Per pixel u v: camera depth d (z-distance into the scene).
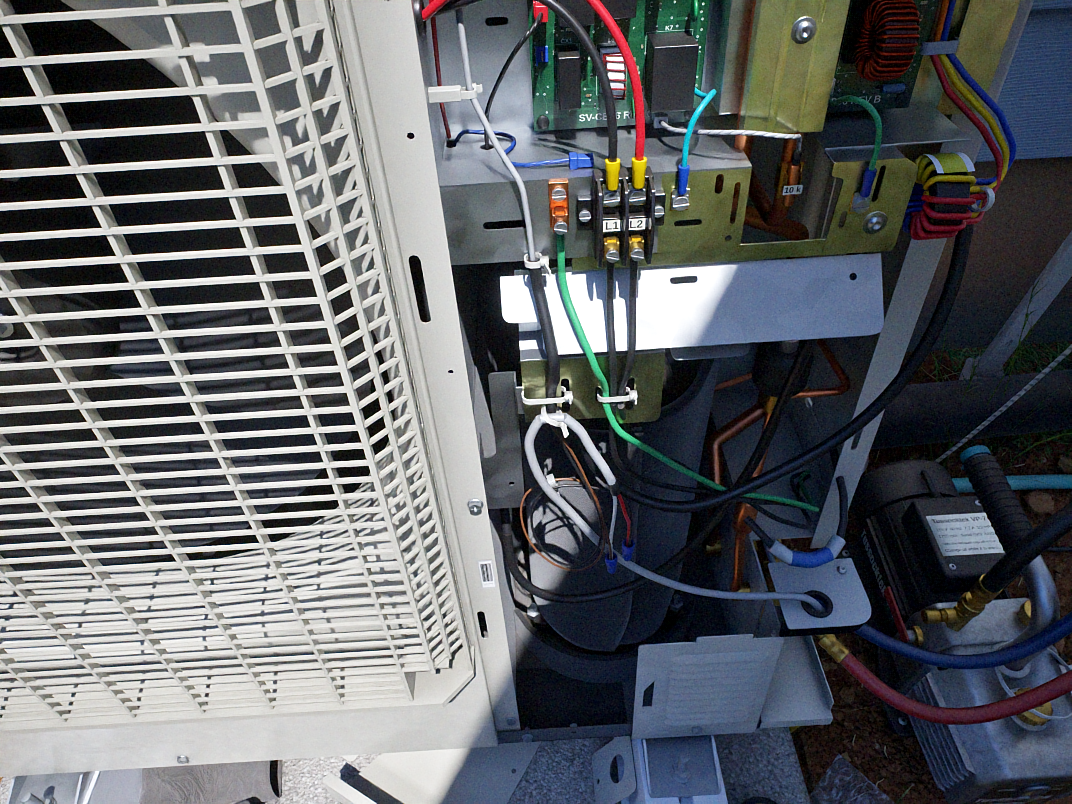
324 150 0.289
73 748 0.696
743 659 0.634
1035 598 0.696
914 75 0.394
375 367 0.358
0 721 0.560
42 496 0.397
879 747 0.883
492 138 0.356
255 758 0.726
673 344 0.413
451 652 0.544
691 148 0.387
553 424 0.442
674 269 0.411
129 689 0.583
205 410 0.365
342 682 0.543
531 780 0.818
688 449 0.659
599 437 0.559
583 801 0.799
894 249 0.554
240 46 0.248
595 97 0.395
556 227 0.372
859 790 0.852
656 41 0.366
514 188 0.372
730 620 0.795
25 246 0.446
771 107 0.362
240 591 0.609
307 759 0.846
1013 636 0.774
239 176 0.436
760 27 0.335
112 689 0.534
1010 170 0.987
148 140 0.452
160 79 0.417
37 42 0.544
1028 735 0.721
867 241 0.401
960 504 0.848
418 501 0.432
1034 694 0.622
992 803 0.782
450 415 0.437
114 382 0.344
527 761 0.832
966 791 0.742
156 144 0.450
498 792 0.809
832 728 0.900
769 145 0.657
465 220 0.383
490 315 0.649
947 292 0.453
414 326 0.387
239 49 0.249
